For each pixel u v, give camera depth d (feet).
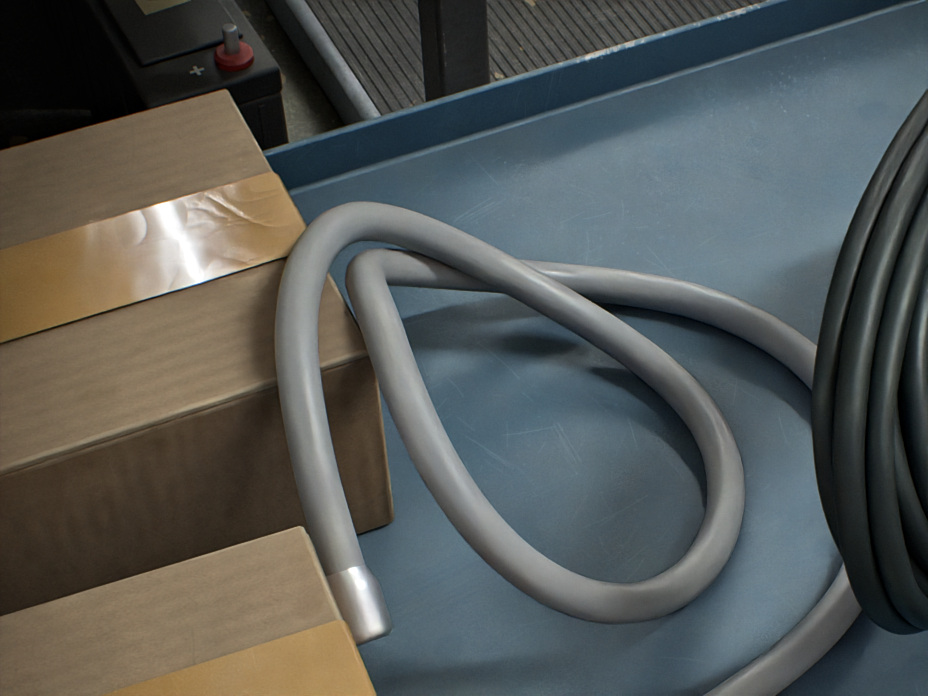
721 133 3.003
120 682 1.929
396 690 2.322
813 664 2.338
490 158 2.955
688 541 2.478
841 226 2.870
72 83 4.293
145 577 2.014
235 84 3.468
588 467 2.556
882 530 2.004
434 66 3.396
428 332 2.712
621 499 2.521
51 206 2.381
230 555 2.035
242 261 2.322
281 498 2.351
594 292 2.714
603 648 2.367
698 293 2.701
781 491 2.535
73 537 2.236
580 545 2.471
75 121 4.209
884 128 3.018
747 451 2.579
